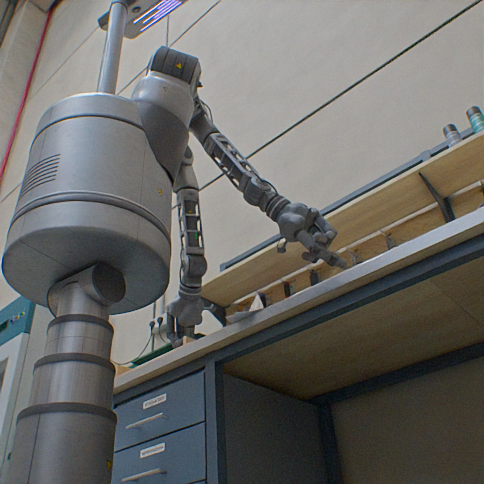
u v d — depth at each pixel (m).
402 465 1.682
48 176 1.025
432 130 2.182
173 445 1.479
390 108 2.405
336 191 2.415
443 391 1.693
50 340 0.938
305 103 2.869
